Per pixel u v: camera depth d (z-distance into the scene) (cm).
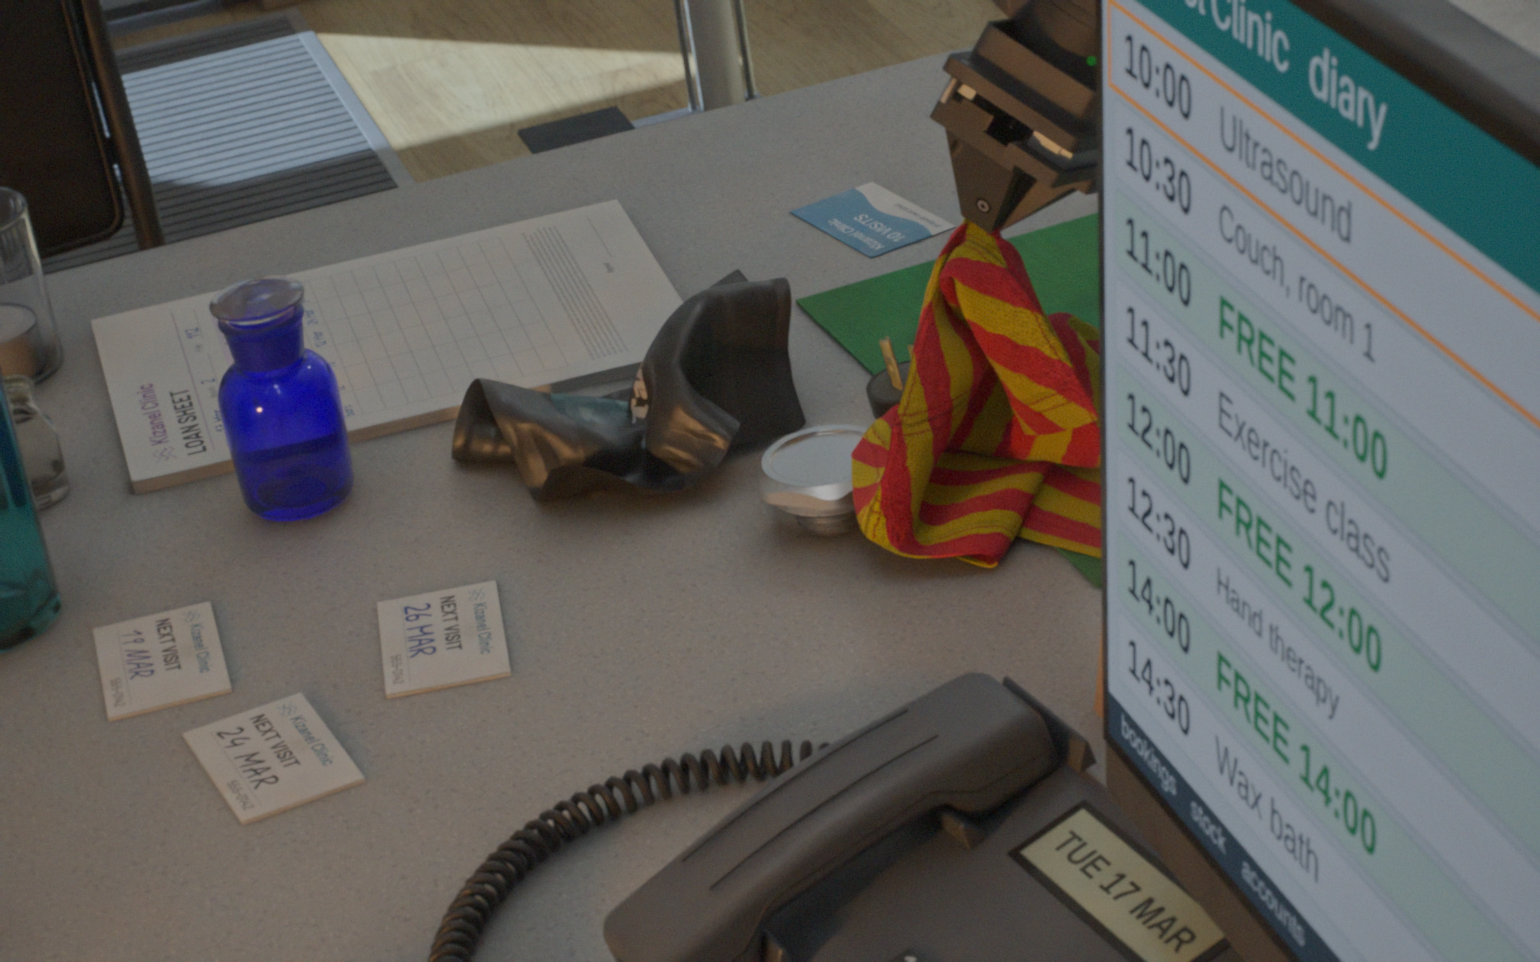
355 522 171.3
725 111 211.5
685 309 171.4
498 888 140.0
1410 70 89.2
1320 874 103.9
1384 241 92.2
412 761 151.3
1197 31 101.3
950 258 157.9
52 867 147.7
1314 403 98.3
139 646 162.9
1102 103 109.4
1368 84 91.5
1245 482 103.9
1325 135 94.5
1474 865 93.9
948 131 156.2
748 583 161.0
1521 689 89.4
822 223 195.0
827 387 177.4
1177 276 106.1
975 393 163.7
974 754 128.7
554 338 185.0
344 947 139.7
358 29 450.7
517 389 173.7
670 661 155.8
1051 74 152.4
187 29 459.2
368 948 139.5
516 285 191.6
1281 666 103.9
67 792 152.8
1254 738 106.8
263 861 146.0
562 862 143.0
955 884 128.2
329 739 153.4
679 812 145.1
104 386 188.8
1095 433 160.2
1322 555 99.6
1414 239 90.6
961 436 164.5
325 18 455.9
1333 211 94.9
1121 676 116.9
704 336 170.8
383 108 425.2
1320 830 103.3
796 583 160.4
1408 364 92.2
